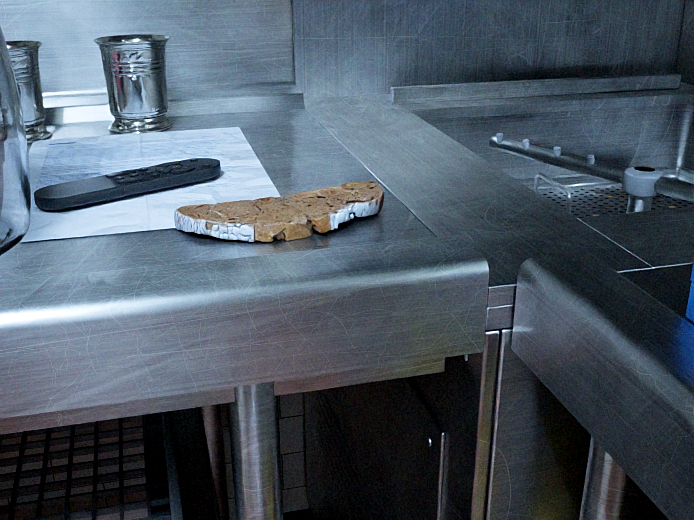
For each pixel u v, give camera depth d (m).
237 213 0.648
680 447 0.392
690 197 0.895
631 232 0.646
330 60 1.131
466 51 1.178
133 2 1.044
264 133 0.952
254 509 0.614
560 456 0.627
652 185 0.925
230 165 0.821
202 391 0.570
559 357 0.504
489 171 0.805
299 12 1.095
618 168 0.961
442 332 0.553
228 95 1.062
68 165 0.824
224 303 0.502
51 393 0.494
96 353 0.492
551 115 1.181
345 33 1.122
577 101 1.132
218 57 1.098
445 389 0.656
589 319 0.469
